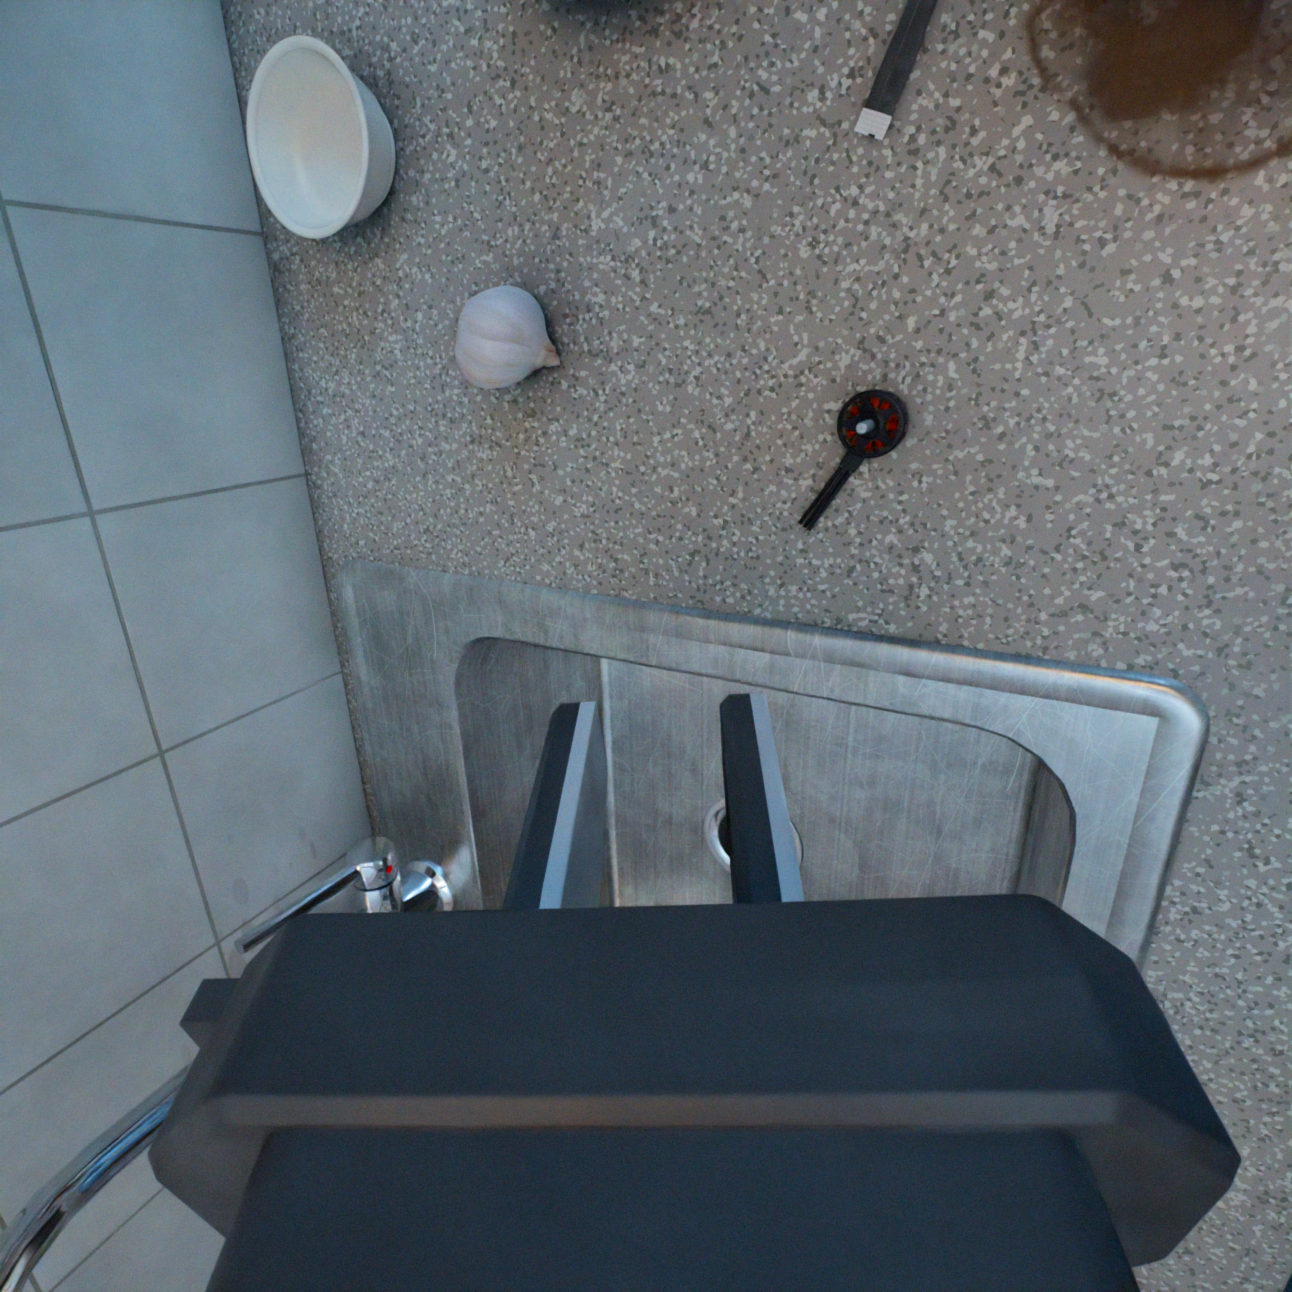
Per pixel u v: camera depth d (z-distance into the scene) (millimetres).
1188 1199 77
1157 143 252
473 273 400
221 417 459
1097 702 316
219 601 476
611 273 362
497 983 84
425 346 431
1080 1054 72
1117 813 328
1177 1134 71
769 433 350
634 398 378
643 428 381
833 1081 72
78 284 383
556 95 346
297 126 408
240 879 519
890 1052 74
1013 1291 60
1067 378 286
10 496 371
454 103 373
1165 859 323
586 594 432
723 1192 68
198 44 415
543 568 443
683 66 316
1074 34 253
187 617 459
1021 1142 68
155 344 419
